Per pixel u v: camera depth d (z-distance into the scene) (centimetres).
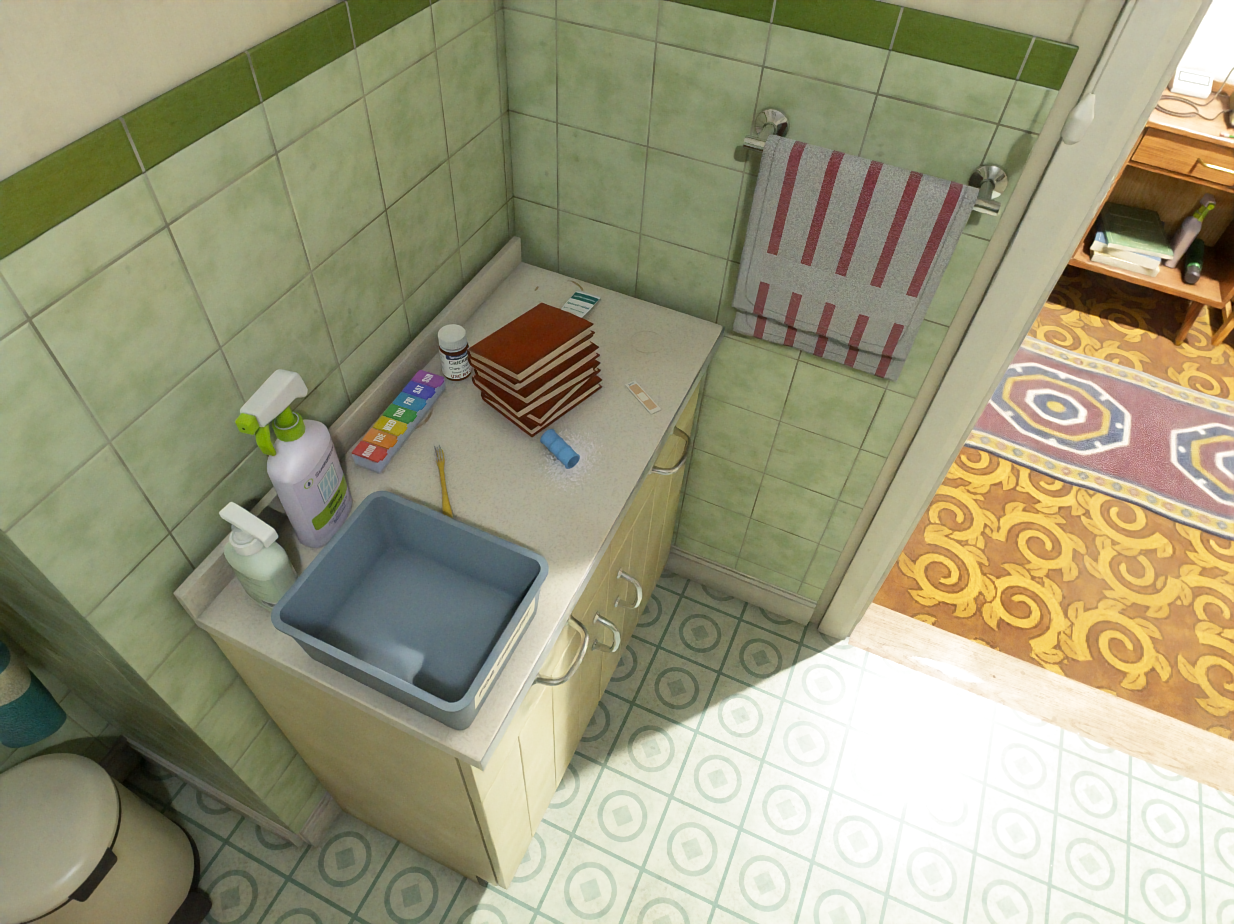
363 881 143.9
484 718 84.8
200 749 111.7
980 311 110.5
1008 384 242.8
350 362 105.8
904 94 95.8
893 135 99.8
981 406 123.5
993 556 200.0
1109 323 267.2
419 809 117.2
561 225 132.7
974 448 224.3
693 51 102.9
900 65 93.7
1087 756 166.3
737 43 99.9
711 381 143.5
